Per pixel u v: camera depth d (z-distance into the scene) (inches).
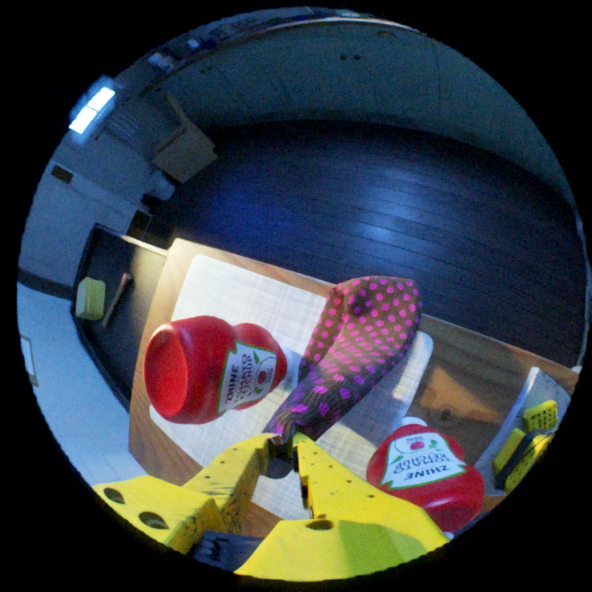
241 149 65.77
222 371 5.30
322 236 50.40
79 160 41.44
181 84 46.13
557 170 21.54
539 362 6.27
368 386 5.05
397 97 38.17
